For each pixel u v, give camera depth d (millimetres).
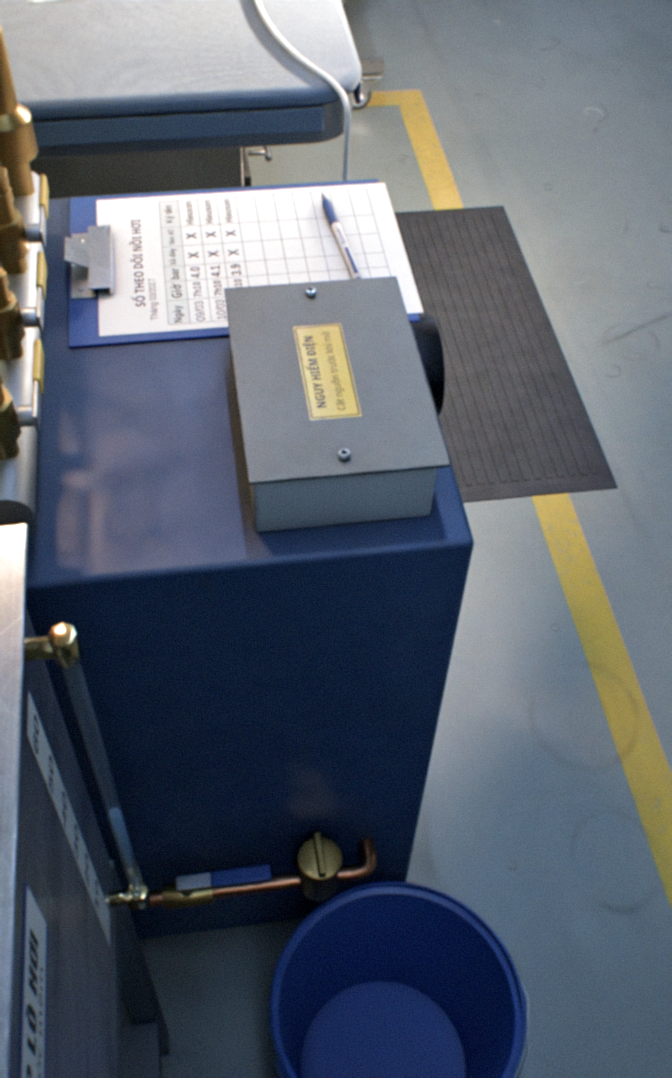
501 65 3024
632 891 1575
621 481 2070
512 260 2470
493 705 1761
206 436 924
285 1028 1280
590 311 2378
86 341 990
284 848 1262
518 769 1691
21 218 919
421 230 2531
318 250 1081
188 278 1049
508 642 1837
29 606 843
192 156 1681
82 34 1262
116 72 1211
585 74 3005
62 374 967
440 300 2378
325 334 913
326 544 855
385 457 828
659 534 1992
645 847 1617
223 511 873
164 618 880
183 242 1084
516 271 2445
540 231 2554
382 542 858
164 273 1053
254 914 1408
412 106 2880
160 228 1097
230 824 1192
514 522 2001
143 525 862
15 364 880
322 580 870
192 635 904
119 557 842
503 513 2014
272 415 853
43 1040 595
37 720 673
